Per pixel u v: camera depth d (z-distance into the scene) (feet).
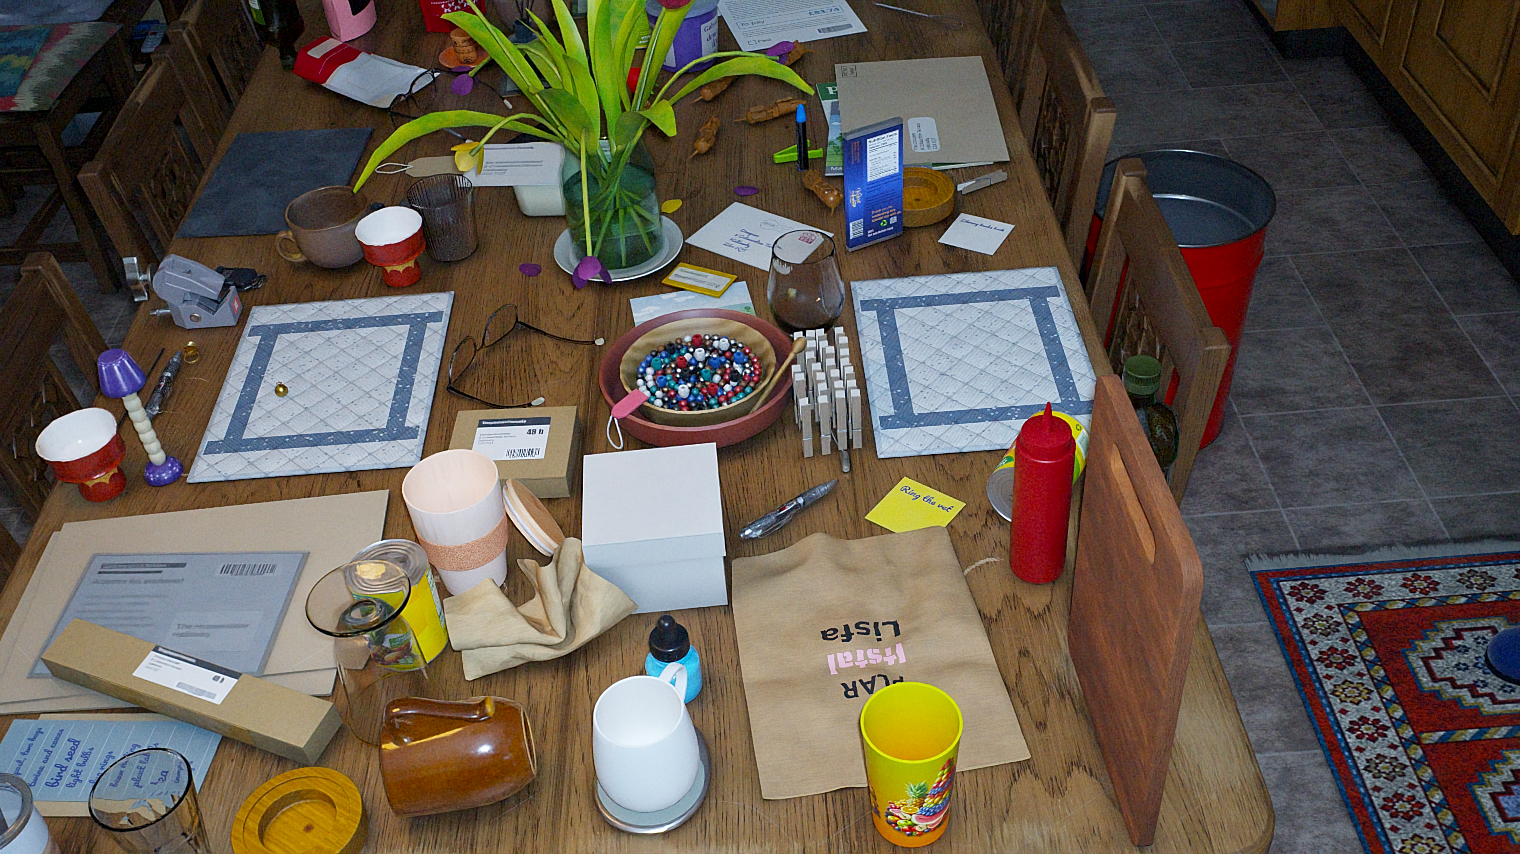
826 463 5.217
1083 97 6.462
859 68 7.472
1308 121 11.686
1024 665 4.460
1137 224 5.703
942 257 6.167
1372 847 6.653
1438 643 7.532
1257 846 3.941
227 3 8.102
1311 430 8.870
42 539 5.161
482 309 6.078
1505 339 9.426
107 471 5.174
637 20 6.041
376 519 5.102
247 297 6.251
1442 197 10.734
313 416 5.574
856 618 4.607
